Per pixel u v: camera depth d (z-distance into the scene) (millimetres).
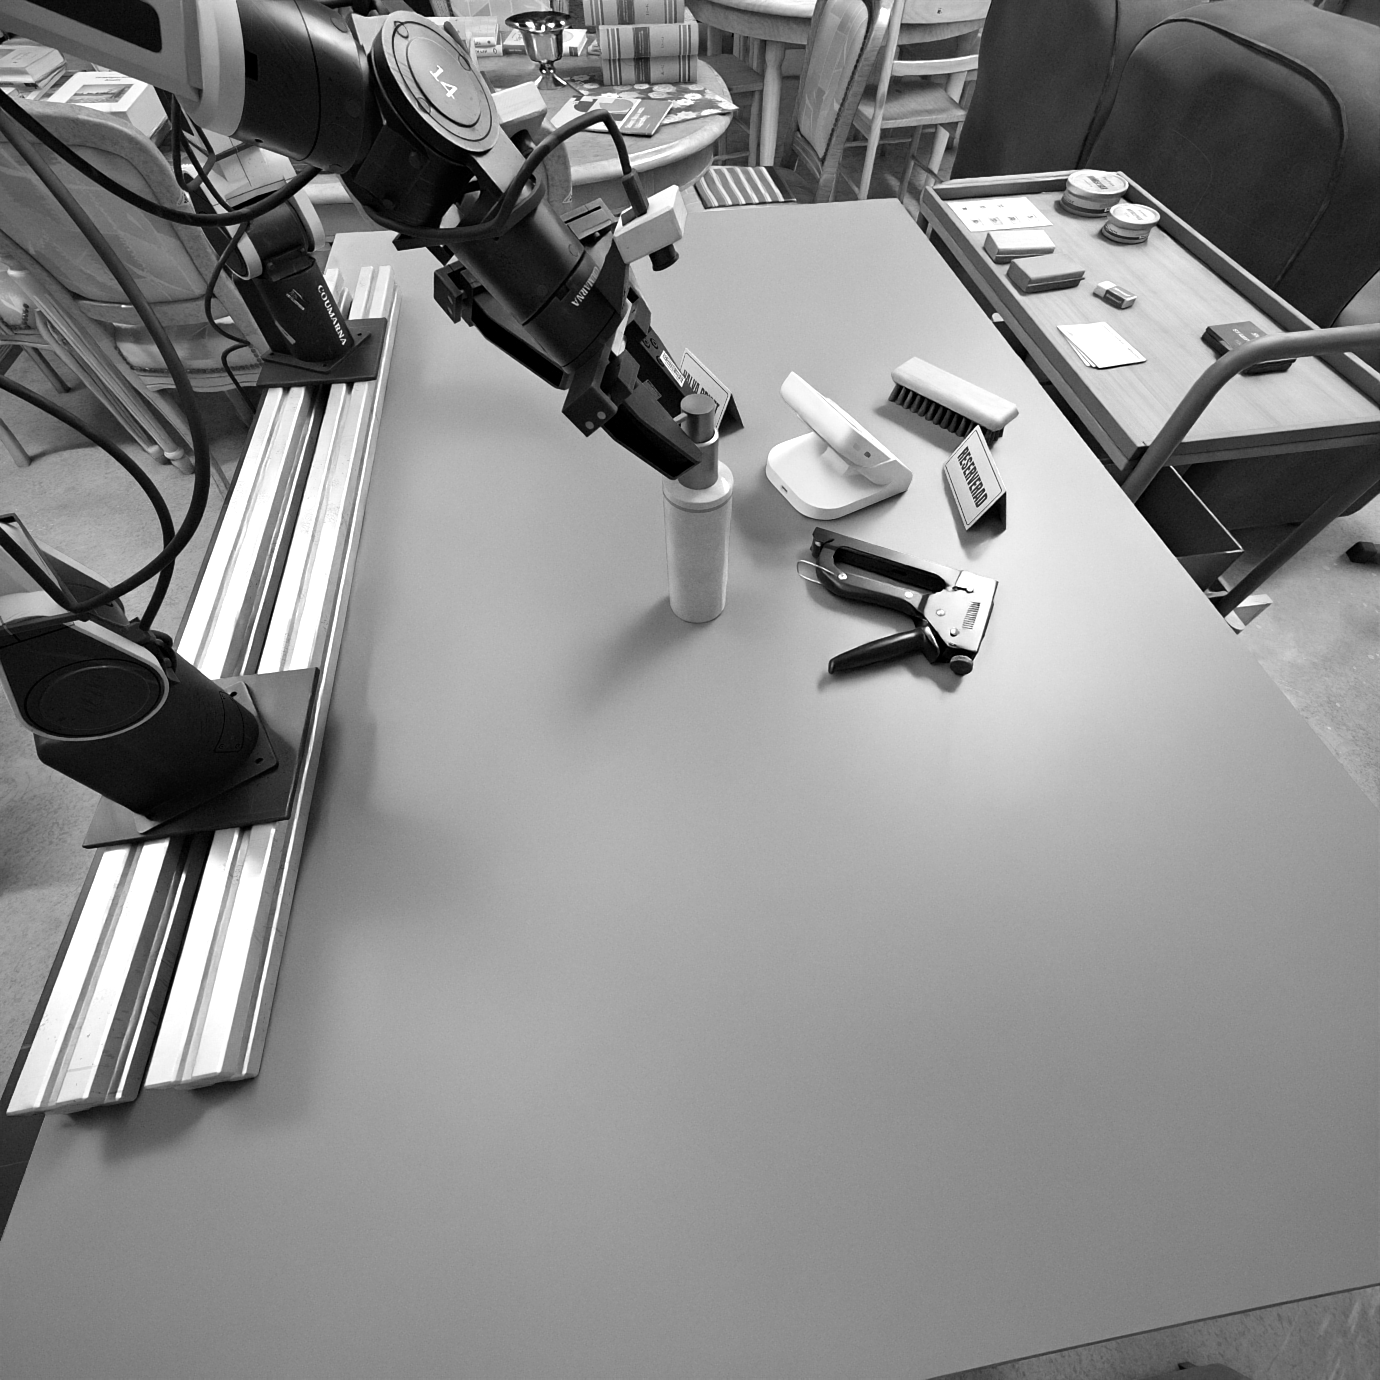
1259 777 515
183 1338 340
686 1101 394
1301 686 1600
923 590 623
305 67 273
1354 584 1784
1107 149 1549
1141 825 492
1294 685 1602
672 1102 394
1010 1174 376
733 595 619
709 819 494
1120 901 461
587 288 371
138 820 440
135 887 425
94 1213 367
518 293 364
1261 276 1242
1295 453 1559
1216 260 1041
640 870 472
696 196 1946
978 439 677
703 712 546
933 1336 340
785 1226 363
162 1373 333
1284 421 831
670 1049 409
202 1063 371
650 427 399
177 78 255
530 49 1652
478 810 497
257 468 659
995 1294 349
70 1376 333
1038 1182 374
